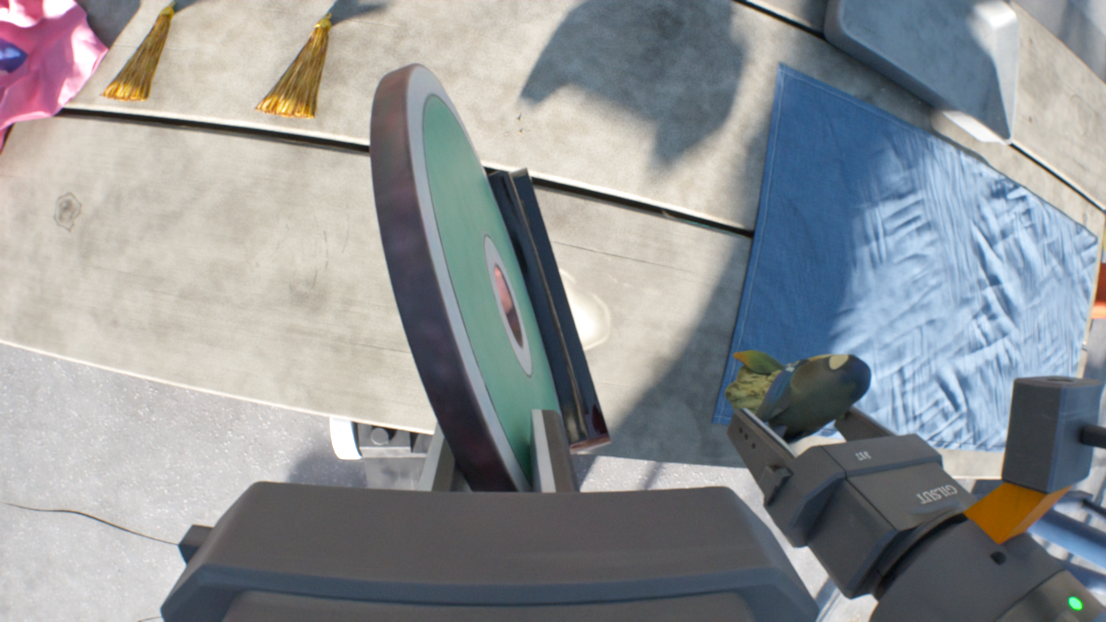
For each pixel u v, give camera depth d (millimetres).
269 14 359
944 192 495
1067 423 134
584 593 69
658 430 465
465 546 75
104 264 358
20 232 336
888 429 285
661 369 457
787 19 443
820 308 479
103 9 326
